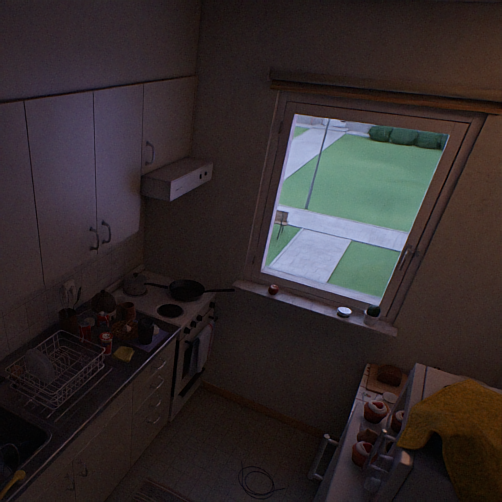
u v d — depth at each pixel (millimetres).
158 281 2997
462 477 1006
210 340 2896
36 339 2383
